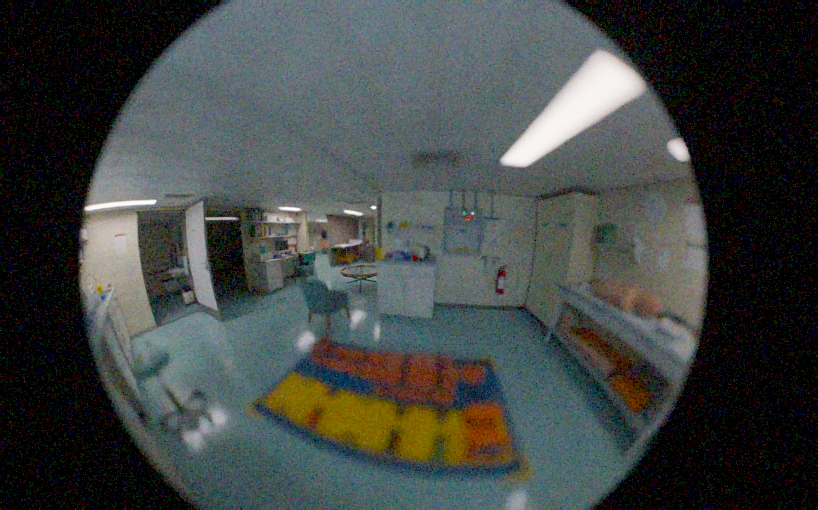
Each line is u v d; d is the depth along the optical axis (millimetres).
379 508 396
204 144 639
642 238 707
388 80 524
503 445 578
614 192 1013
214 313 2041
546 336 1694
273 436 727
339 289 3918
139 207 929
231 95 389
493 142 985
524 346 1709
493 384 1229
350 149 1228
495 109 634
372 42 318
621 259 1011
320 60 371
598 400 673
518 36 192
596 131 453
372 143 1148
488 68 384
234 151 876
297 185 2110
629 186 771
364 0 146
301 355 1661
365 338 2084
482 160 1332
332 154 1291
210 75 221
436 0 141
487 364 1494
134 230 913
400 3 162
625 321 607
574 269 1537
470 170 1627
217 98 358
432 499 439
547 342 1671
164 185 847
